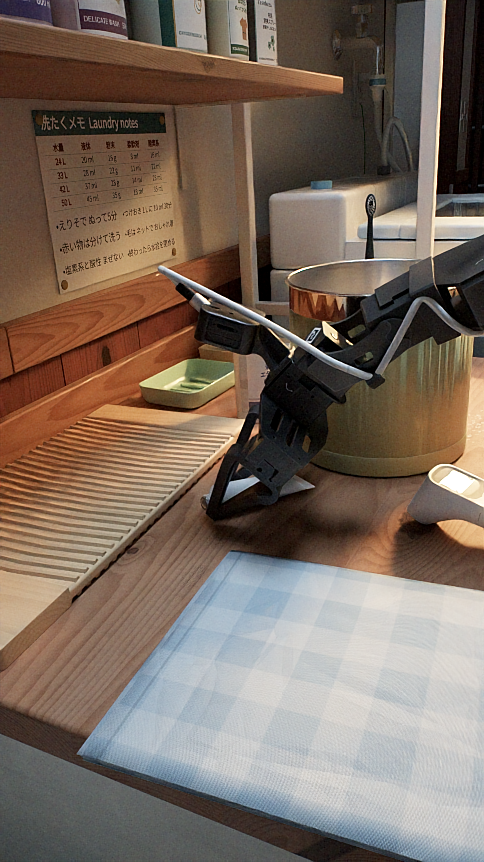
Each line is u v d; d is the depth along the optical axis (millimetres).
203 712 381
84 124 775
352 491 619
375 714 373
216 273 1066
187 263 993
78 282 799
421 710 374
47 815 444
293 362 523
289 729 367
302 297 620
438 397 616
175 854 396
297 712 378
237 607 467
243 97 862
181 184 972
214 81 624
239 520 582
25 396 735
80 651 440
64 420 774
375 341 489
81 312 786
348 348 493
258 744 359
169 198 950
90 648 442
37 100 710
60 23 557
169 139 937
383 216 1144
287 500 610
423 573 498
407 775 337
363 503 597
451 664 405
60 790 425
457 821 312
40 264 742
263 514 589
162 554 540
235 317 515
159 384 893
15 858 486
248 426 602
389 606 459
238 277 1139
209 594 483
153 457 679
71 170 765
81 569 500
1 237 688
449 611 450
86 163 786
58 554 520
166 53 533
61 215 759
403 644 423
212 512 572
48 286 757
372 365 498
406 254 1028
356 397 614
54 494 617
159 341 945
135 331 905
